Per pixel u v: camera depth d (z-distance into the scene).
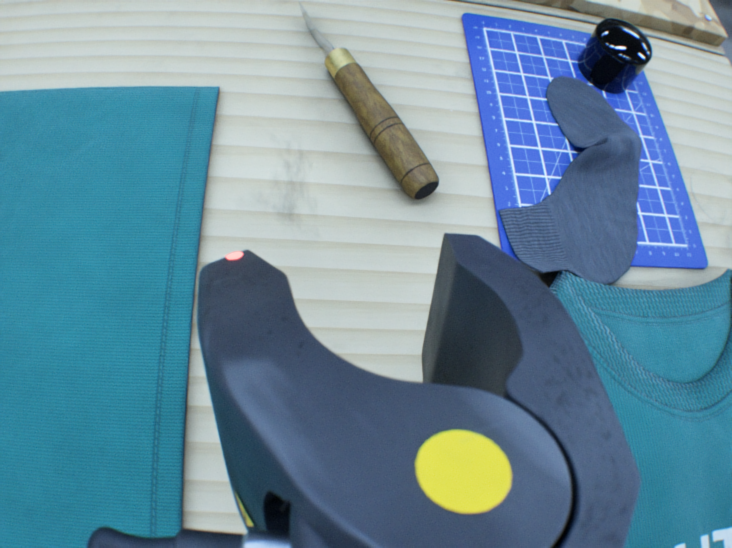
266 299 0.134
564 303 0.313
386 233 0.344
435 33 0.424
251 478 0.117
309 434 0.099
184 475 0.269
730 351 0.316
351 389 0.109
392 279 0.332
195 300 0.307
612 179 0.385
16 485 0.246
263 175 0.347
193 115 0.351
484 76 0.409
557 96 0.411
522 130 0.392
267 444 0.097
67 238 0.304
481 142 0.385
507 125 0.392
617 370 0.297
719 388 0.302
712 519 0.268
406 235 0.345
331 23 0.412
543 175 0.379
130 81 0.362
